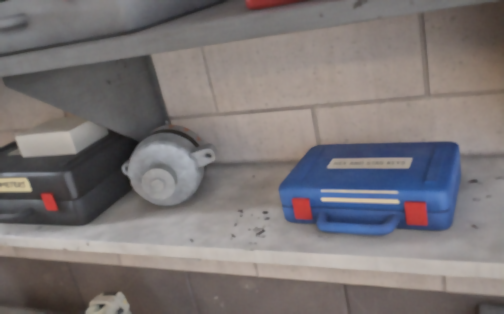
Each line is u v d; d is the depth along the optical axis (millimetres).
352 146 797
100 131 975
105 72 869
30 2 629
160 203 860
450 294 938
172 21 633
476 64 748
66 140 908
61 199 857
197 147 852
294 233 699
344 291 1038
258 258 683
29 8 634
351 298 1034
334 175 710
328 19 447
